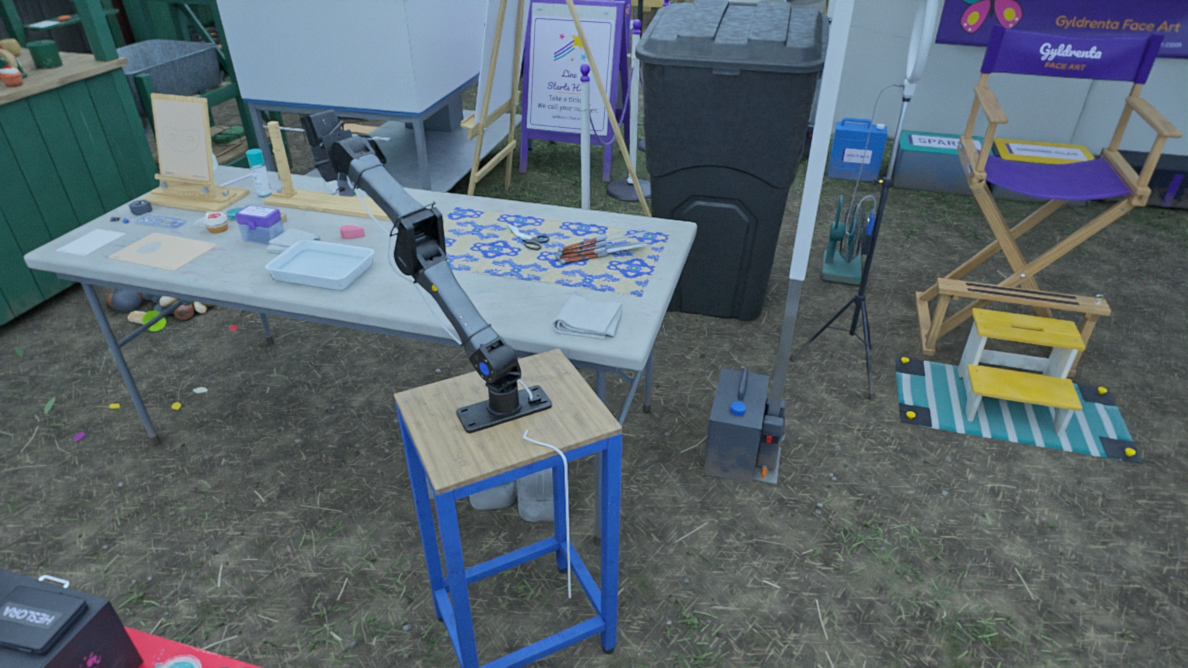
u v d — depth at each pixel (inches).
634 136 165.04
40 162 122.39
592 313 72.45
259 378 113.15
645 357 68.66
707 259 120.08
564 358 66.33
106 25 129.85
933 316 115.74
